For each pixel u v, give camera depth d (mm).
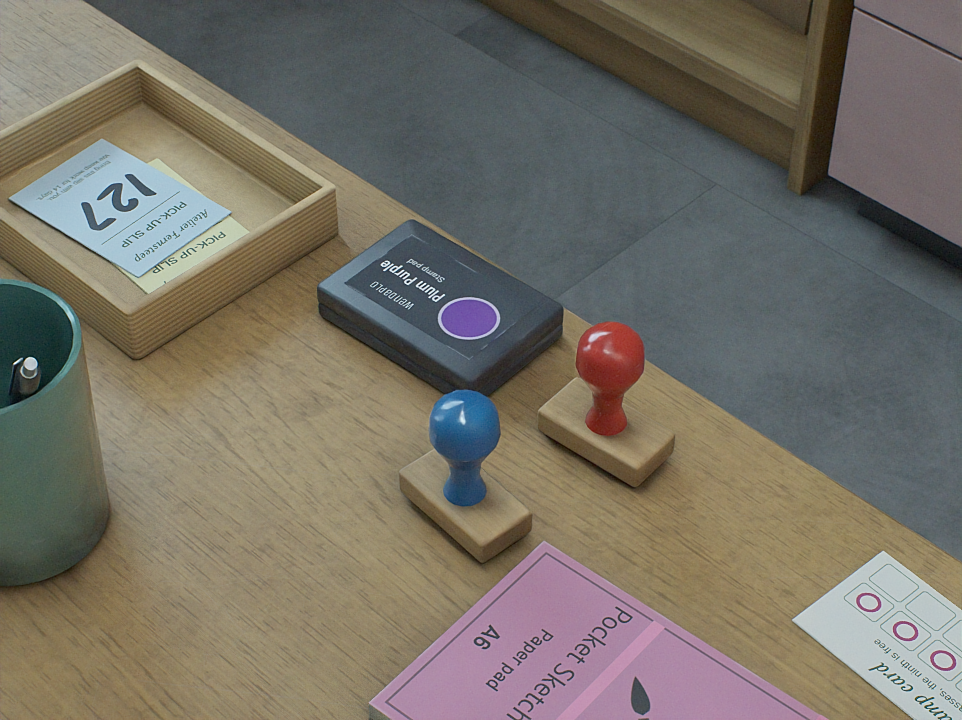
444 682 729
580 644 742
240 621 763
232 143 953
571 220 2373
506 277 882
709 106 2487
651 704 722
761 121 2432
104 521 791
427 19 2685
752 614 766
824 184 2425
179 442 833
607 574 781
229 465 823
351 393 855
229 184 952
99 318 872
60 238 922
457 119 2520
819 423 2124
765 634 759
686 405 850
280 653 752
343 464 824
